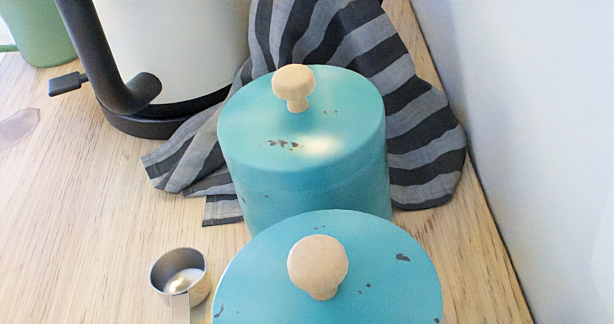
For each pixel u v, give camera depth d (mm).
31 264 456
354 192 323
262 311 240
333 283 225
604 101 233
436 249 414
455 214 435
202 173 485
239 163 314
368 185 329
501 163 395
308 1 446
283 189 311
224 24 510
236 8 518
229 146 321
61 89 553
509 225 399
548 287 336
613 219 214
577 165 269
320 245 231
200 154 484
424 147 480
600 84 234
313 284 223
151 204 485
